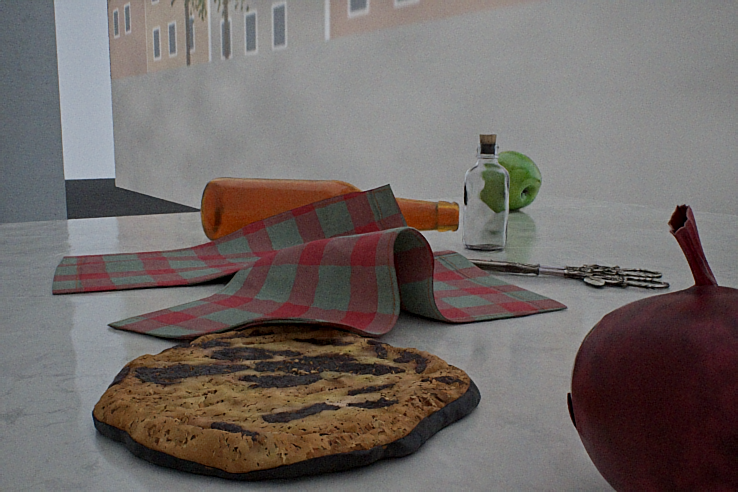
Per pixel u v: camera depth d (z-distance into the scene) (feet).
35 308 1.410
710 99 9.298
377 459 0.755
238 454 0.725
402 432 0.783
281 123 19.312
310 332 1.121
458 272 1.720
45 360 1.100
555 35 11.322
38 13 7.435
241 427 0.771
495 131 12.603
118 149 32.922
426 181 14.328
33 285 1.611
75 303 1.452
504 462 0.777
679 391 0.551
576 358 0.668
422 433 0.803
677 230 0.605
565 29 11.149
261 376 0.930
